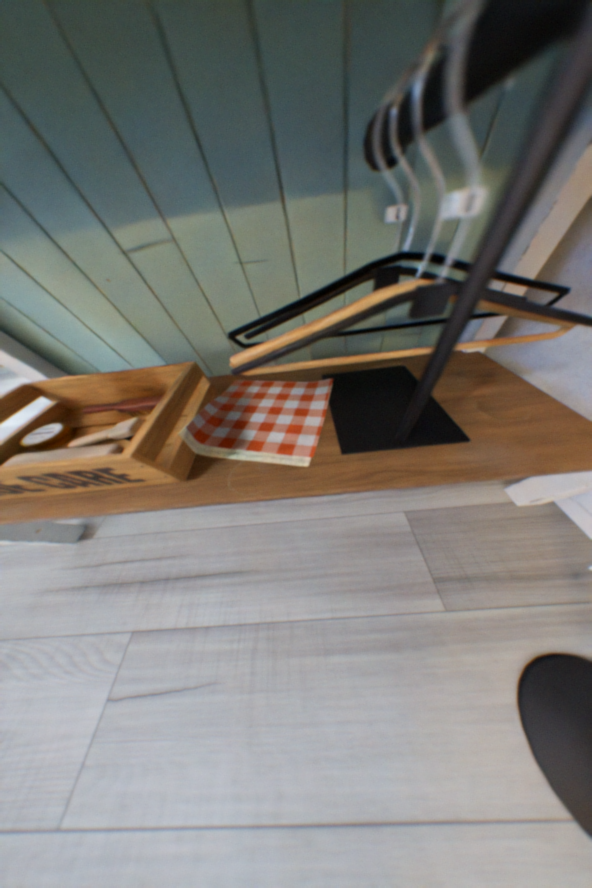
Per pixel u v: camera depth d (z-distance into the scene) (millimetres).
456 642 292
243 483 286
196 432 341
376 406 362
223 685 287
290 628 320
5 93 212
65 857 215
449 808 212
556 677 256
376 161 208
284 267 354
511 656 278
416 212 182
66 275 343
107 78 209
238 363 258
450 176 279
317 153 256
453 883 189
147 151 247
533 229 300
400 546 384
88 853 215
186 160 254
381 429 321
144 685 294
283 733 254
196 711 273
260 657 302
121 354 475
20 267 332
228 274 357
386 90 224
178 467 288
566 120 78
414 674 276
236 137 243
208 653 311
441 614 314
